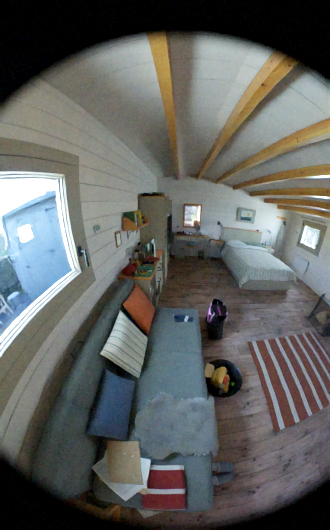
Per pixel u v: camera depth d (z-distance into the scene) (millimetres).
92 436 421
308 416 648
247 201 3524
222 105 552
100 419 466
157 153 1609
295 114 332
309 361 1235
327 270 2356
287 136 616
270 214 3653
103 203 1056
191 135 1128
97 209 982
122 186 1369
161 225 2265
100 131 661
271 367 1295
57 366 561
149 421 585
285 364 1291
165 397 755
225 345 1655
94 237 1008
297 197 2027
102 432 420
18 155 194
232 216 3801
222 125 850
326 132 263
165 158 1870
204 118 771
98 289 1129
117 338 848
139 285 1603
